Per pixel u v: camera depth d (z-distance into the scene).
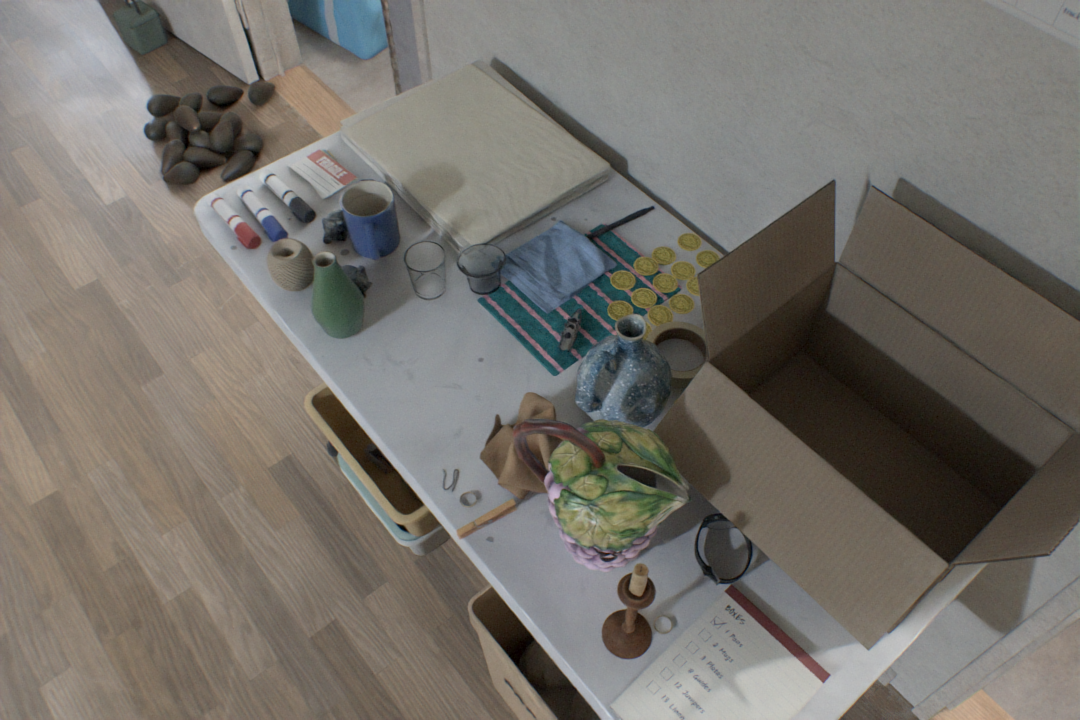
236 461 2.010
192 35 2.868
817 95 1.098
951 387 1.083
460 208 1.397
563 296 1.318
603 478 0.938
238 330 2.234
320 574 1.851
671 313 1.316
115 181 2.555
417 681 1.722
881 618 0.904
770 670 1.000
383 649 1.759
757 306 1.047
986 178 0.972
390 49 2.371
